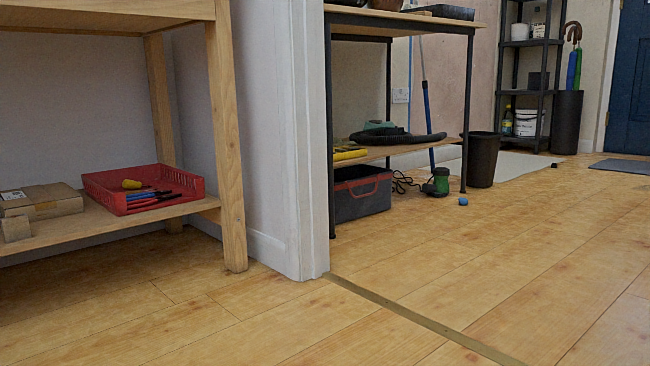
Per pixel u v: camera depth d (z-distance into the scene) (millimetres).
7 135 1322
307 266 1228
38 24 1167
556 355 881
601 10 2870
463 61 2872
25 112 1343
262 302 1118
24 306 1125
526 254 1376
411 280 1219
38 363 894
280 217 1254
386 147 1867
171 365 878
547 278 1212
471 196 2046
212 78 1184
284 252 1249
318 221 1212
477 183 2179
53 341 969
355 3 1517
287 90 1108
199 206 1229
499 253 1389
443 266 1304
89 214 1166
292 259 1221
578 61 2840
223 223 1287
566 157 2932
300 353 907
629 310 1041
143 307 1106
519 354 887
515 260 1334
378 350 911
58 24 1176
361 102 2310
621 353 883
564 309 1052
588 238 1497
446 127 2863
